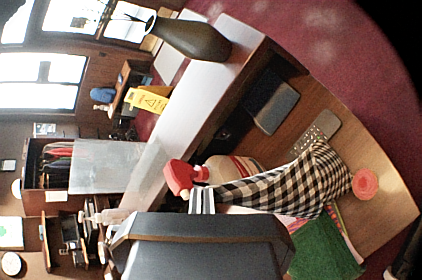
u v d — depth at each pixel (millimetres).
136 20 288
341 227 394
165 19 301
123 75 3044
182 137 528
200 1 2210
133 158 3194
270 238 116
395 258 723
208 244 116
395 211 287
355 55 934
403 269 580
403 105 721
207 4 2102
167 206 859
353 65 967
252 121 611
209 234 120
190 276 97
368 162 346
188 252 111
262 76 544
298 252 442
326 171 309
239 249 112
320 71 1185
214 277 96
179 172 424
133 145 3190
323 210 407
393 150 823
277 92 501
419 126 643
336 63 1070
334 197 353
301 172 253
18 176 2350
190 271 99
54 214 2340
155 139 641
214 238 118
